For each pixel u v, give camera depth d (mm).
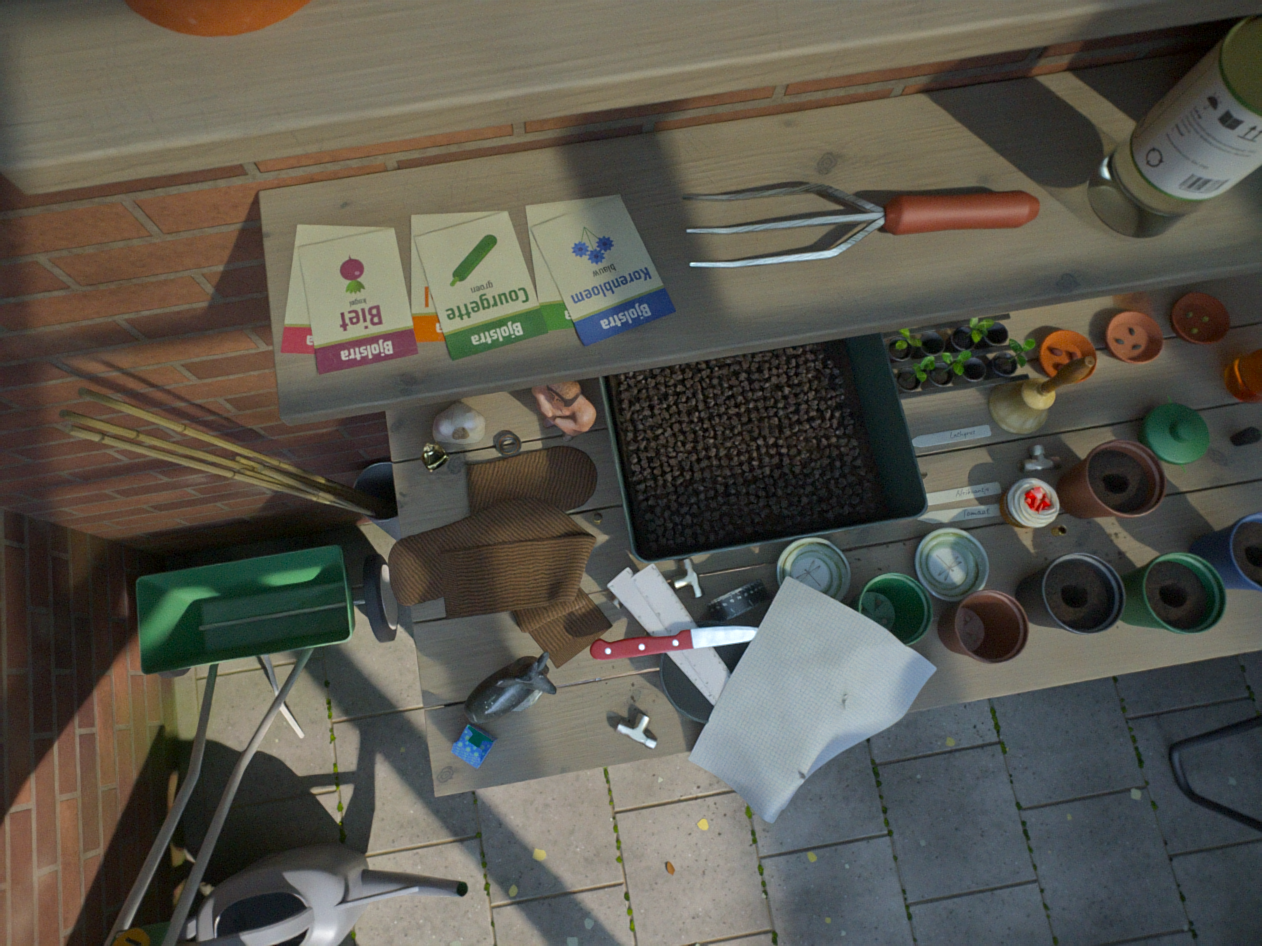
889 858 1778
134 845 1599
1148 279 660
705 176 680
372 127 335
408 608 1898
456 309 650
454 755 1012
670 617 995
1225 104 530
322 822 1796
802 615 966
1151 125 590
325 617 1804
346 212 674
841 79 669
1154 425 1066
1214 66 532
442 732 1018
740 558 1064
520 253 661
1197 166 572
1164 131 577
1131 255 664
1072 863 1775
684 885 1767
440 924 1751
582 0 339
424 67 332
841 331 653
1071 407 1109
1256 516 992
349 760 1825
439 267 658
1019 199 642
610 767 1821
